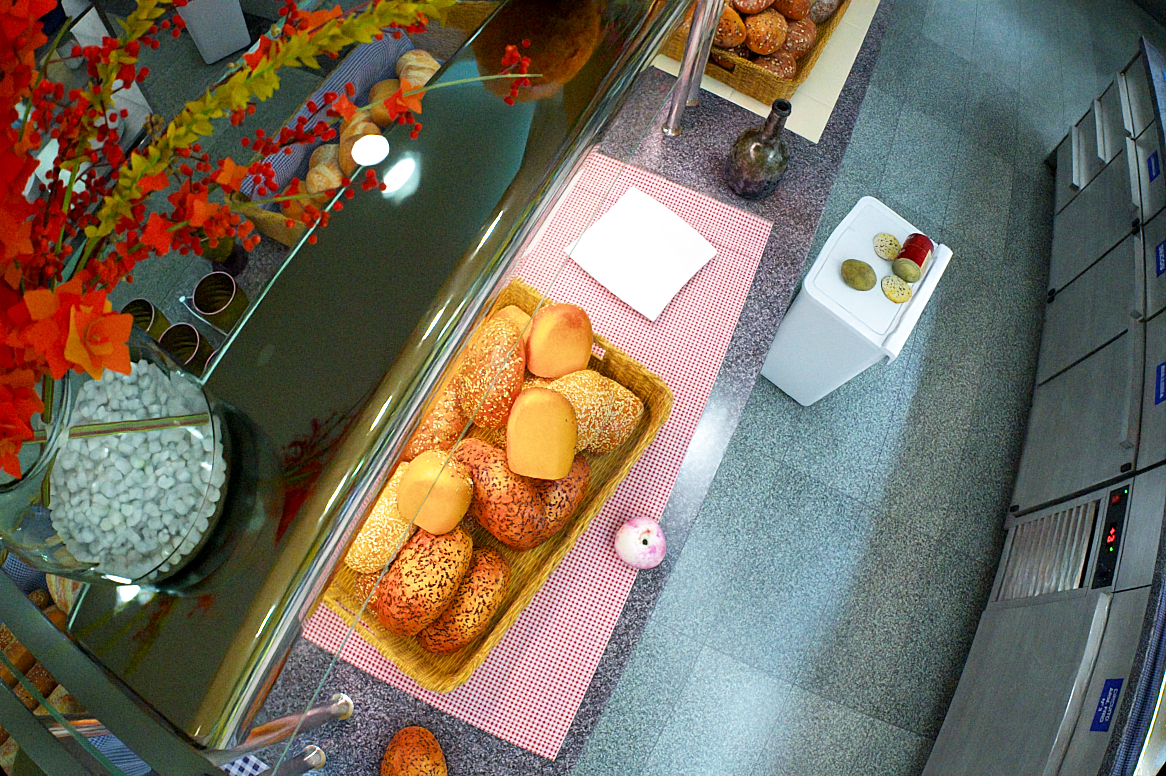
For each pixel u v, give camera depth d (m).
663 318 1.192
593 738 1.703
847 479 2.011
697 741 1.713
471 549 0.937
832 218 2.359
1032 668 1.378
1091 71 2.972
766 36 1.298
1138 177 1.720
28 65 0.173
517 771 0.913
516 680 0.963
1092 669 1.155
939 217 2.410
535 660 0.976
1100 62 3.033
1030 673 1.375
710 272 1.232
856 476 2.016
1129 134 1.819
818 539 1.939
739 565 1.899
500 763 0.916
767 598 1.869
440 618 0.917
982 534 1.968
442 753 0.890
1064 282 2.083
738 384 1.158
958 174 2.505
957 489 2.019
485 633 0.979
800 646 1.822
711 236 1.259
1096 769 0.953
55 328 0.235
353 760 0.899
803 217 1.295
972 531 1.970
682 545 1.054
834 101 1.422
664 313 1.196
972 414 2.118
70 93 0.176
